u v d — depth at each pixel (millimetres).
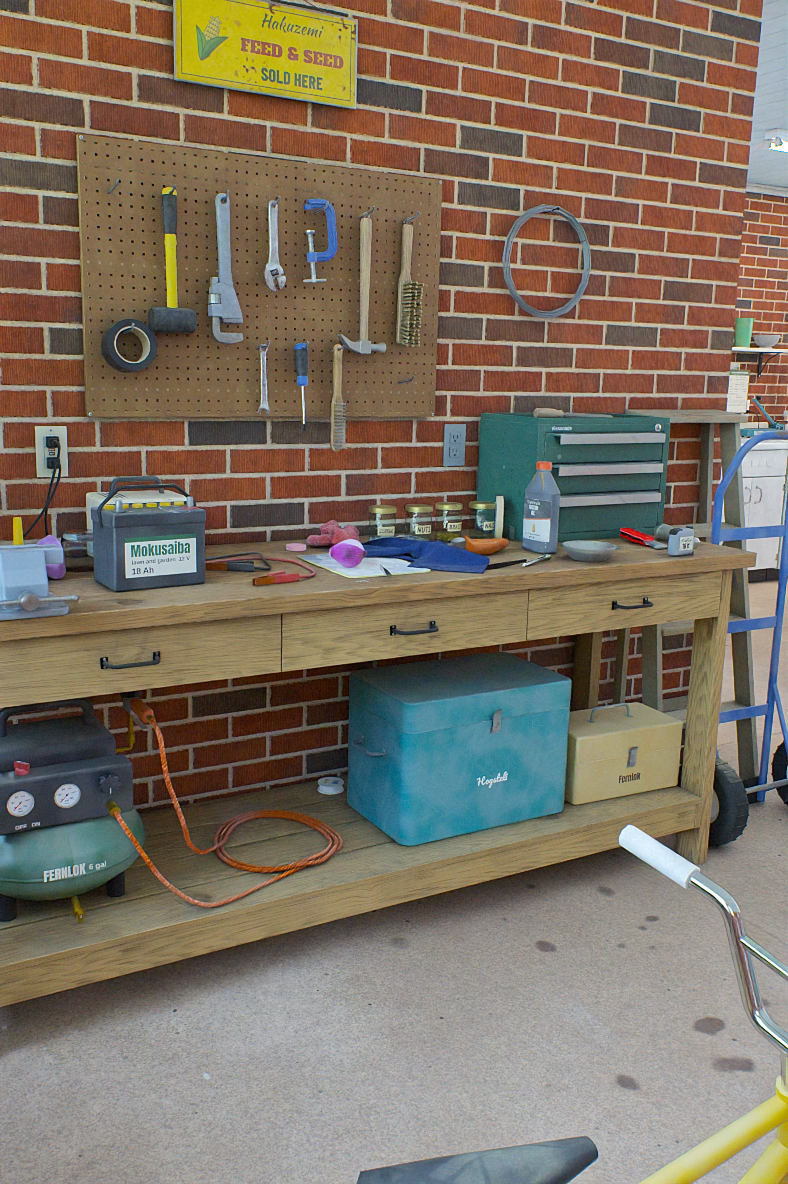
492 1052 2161
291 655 2222
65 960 2125
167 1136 1907
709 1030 2253
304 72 2597
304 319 2737
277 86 2571
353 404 2828
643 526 3054
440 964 2472
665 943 2589
